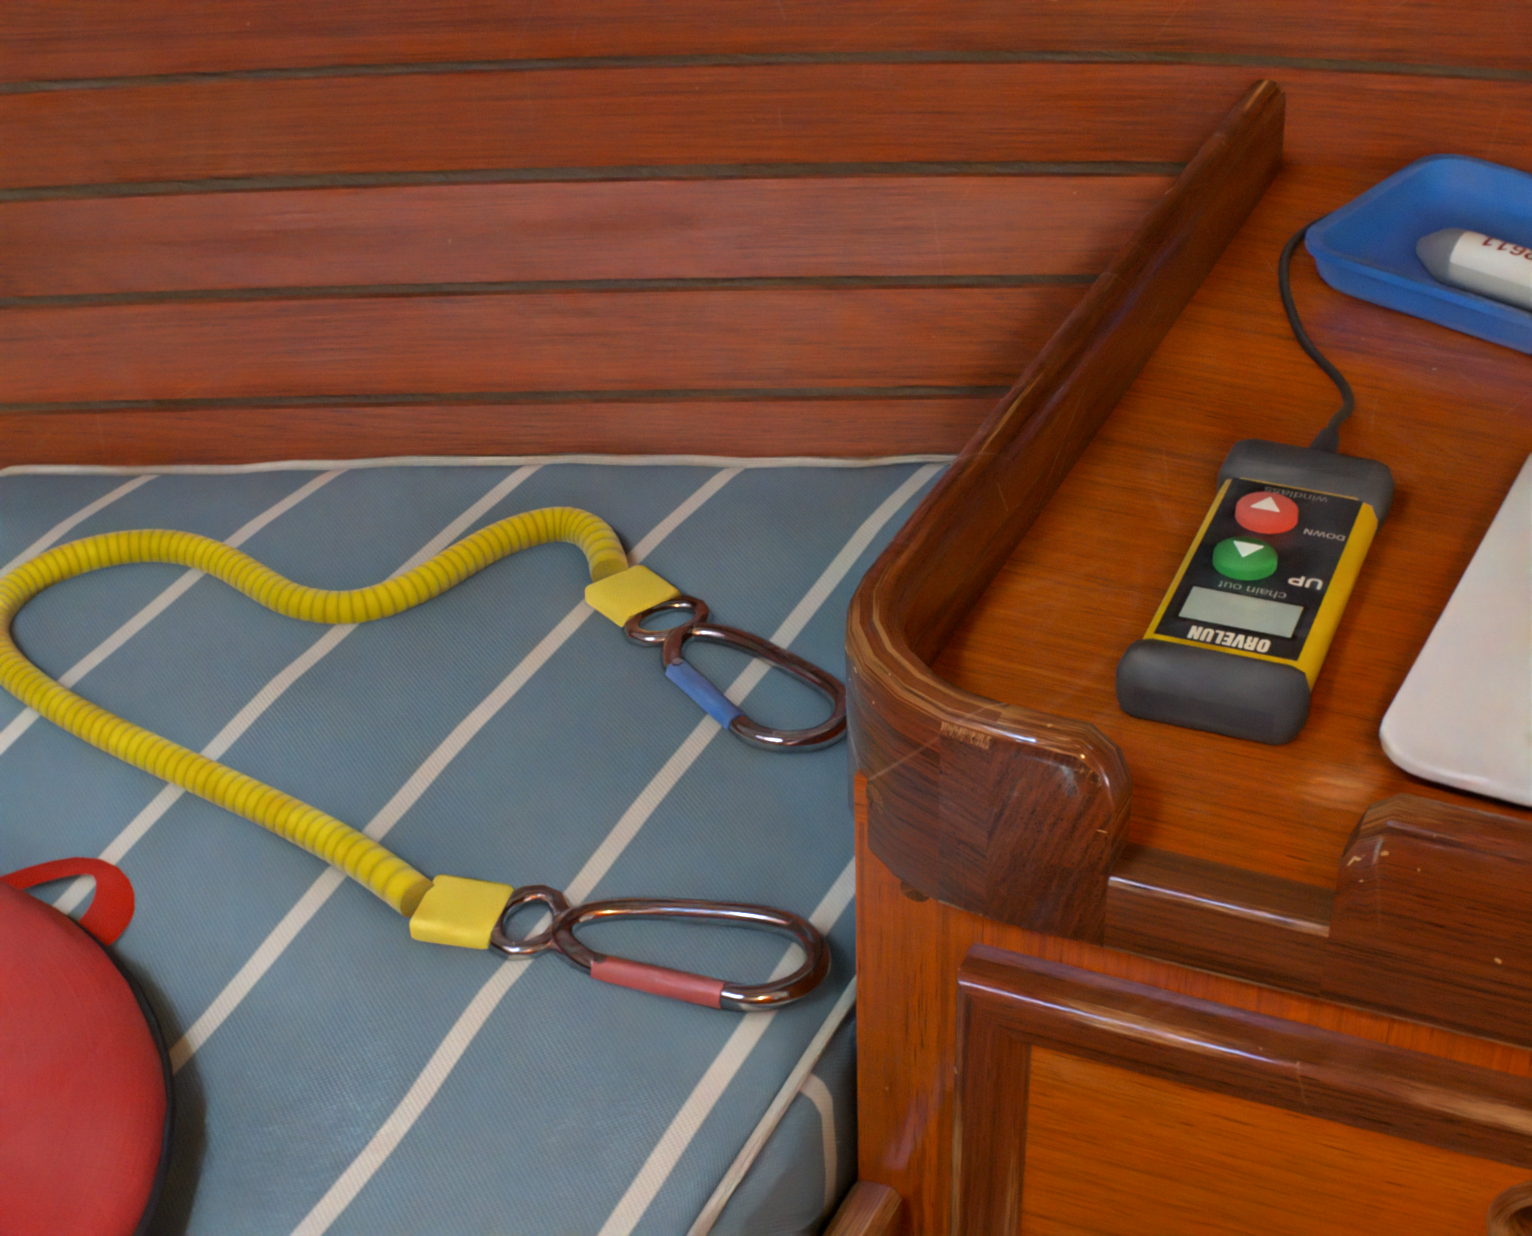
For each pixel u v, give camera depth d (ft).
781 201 3.795
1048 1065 2.540
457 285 3.859
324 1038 2.719
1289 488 2.798
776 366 3.847
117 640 3.368
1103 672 2.624
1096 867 2.344
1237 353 3.213
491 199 3.813
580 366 3.860
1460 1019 2.260
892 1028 2.668
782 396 3.872
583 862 2.949
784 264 3.815
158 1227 2.486
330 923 2.877
